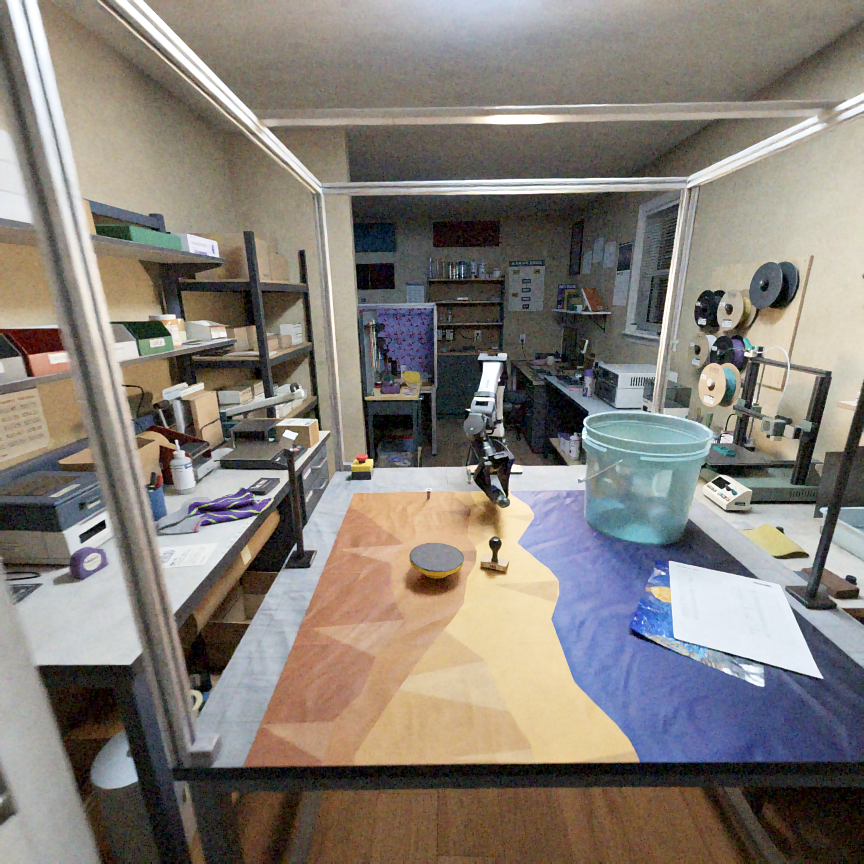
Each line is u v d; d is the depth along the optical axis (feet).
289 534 6.056
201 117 7.624
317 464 6.502
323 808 4.469
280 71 6.209
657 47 5.753
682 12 5.057
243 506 4.457
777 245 6.637
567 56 5.923
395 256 17.870
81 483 3.781
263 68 6.125
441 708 2.259
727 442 6.742
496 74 6.365
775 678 2.416
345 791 4.617
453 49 5.713
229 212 8.579
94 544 3.794
